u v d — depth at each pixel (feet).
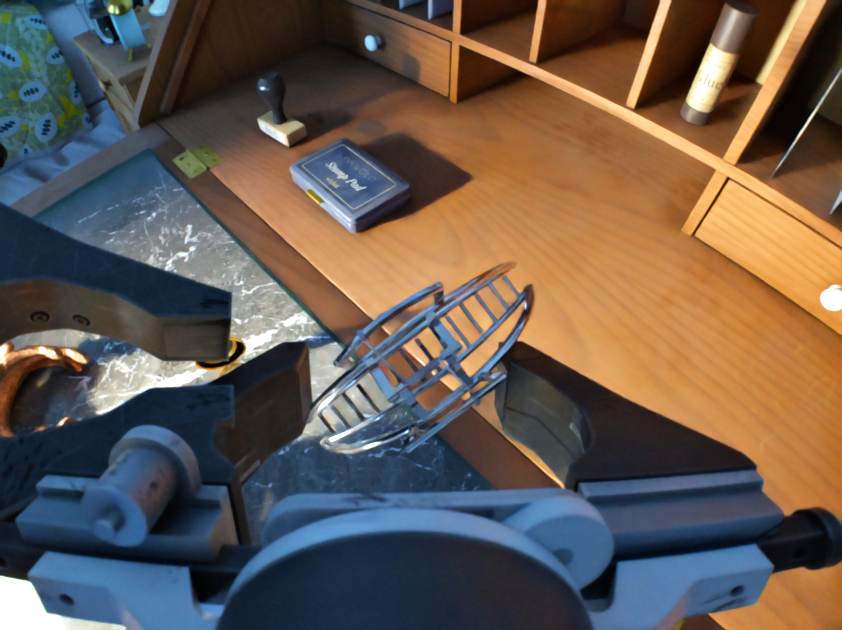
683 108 1.098
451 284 1.126
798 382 0.958
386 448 0.895
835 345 1.011
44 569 0.218
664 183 1.342
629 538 0.245
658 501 0.267
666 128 1.079
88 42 3.179
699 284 1.121
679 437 0.321
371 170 1.287
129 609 0.202
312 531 0.180
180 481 0.254
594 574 0.203
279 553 0.177
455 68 1.474
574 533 0.194
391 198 1.226
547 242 1.202
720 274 1.140
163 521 0.245
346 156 1.326
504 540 0.178
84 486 0.259
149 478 0.228
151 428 0.253
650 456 0.300
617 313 1.073
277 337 1.041
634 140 1.467
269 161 1.412
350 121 1.528
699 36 1.162
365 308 1.088
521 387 0.451
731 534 0.250
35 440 0.284
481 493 0.211
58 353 0.913
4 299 0.346
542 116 1.539
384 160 1.401
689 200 1.300
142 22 3.313
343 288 1.123
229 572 0.235
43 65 3.400
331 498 0.207
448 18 1.442
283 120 1.429
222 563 0.240
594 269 1.149
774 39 1.142
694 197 1.308
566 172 1.365
